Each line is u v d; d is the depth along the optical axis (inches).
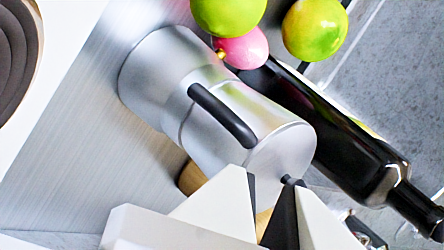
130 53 33.49
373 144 35.28
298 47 37.69
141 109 33.51
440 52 64.44
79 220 37.50
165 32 33.65
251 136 29.80
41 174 34.28
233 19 32.21
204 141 31.57
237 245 4.75
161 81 32.70
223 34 32.93
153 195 40.01
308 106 36.76
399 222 61.24
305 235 5.91
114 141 36.04
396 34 66.14
